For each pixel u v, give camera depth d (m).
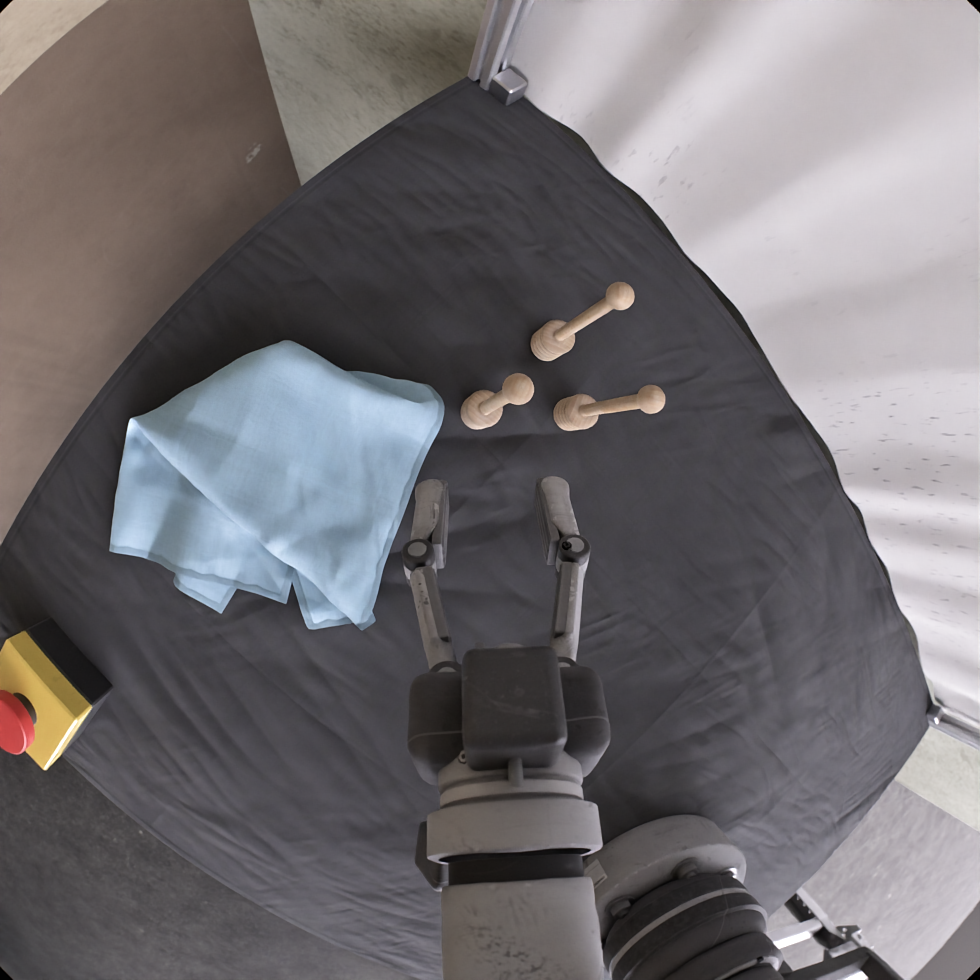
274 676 0.280
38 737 0.199
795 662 0.359
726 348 0.324
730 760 0.354
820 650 0.365
